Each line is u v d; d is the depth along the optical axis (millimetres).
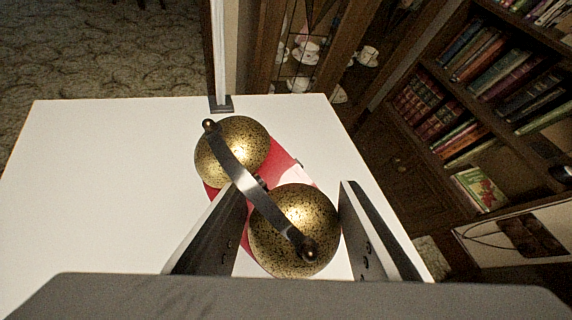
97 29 1692
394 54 946
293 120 543
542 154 712
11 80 1249
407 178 1106
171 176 384
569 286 619
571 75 682
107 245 304
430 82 959
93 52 1536
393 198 1205
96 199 334
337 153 513
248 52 838
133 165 379
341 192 94
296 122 542
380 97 1545
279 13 649
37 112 395
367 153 1351
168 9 2120
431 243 1274
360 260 67
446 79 888
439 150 981
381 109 1200
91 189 341
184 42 1863
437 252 1248
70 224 308
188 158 412
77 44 1545
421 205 1051
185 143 430
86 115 415
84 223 312
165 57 1688
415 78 1031
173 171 390
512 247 955
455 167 996
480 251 1076
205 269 57
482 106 820
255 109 534
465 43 856
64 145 371
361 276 66
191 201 367
